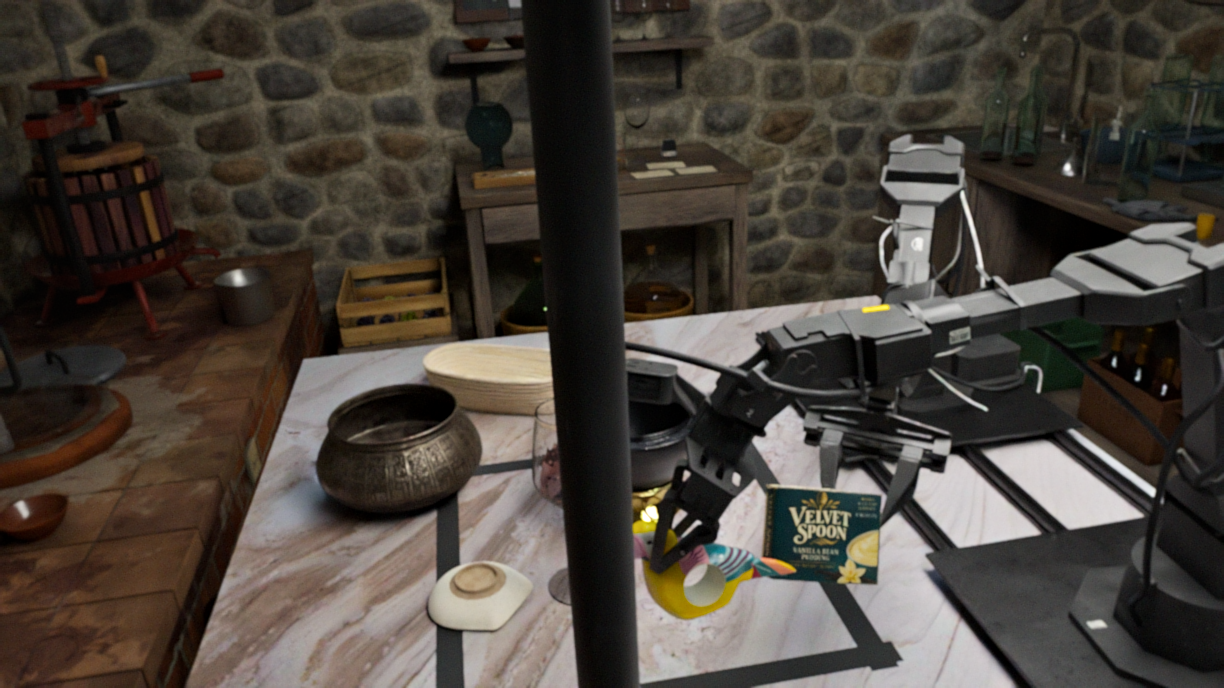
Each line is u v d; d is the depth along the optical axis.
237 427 1.904
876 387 0.676
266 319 2.495
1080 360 0.743
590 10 0.168
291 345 2.642
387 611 1.022
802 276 3.634
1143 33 2.916
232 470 1.815
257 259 3.076
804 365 0.678
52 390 1.981
